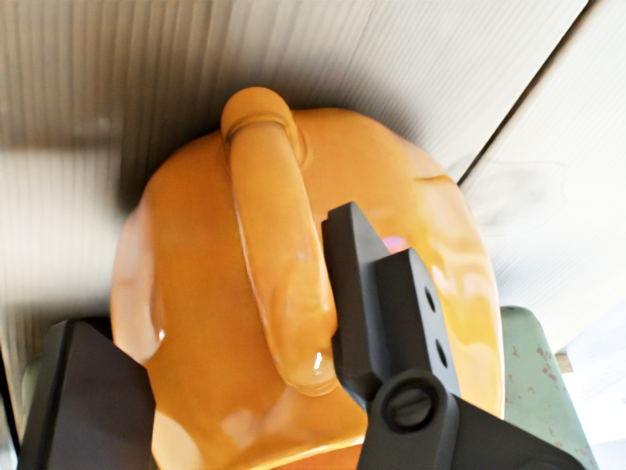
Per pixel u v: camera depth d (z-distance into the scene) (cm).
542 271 34.3
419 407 11.0
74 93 18.1
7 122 18.5
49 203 21.7
